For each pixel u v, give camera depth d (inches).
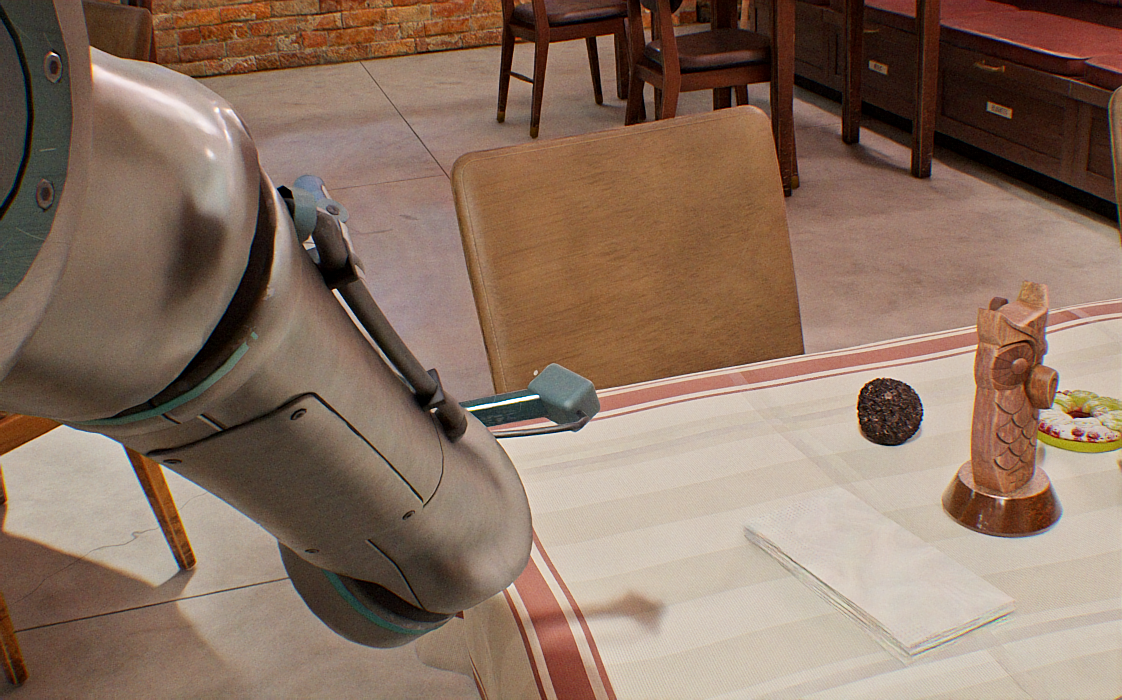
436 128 209.37
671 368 62.96
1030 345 32.35
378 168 188.16
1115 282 129.49
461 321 130.43
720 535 34.47
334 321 12.32
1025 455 33.49
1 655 78.18
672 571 33.01
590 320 61.15
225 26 261.57
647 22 285.29
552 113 214.39
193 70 262.82
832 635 30.11
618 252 61.85
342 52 269.65
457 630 40.87
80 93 7.09
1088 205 150.97
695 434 39.97
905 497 35.69
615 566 33.38
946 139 178.88
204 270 9.53
